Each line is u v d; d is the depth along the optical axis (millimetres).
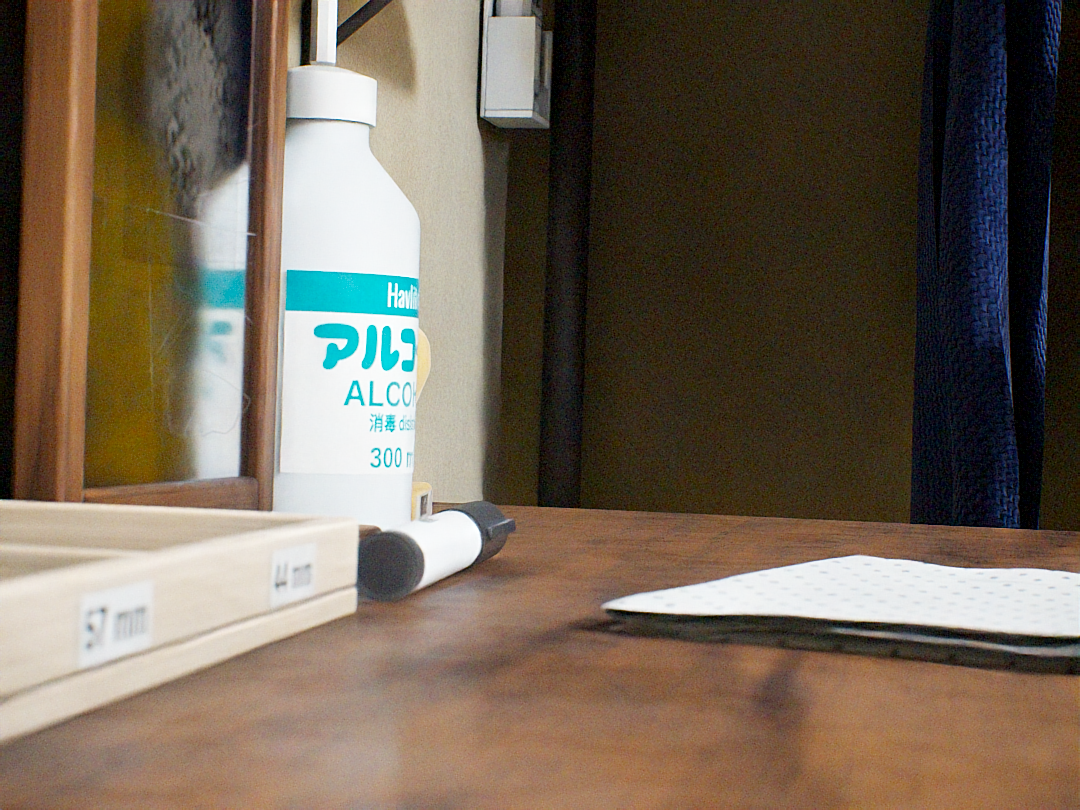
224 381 602
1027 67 966
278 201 625
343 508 636
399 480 651
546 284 1223
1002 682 404
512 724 333
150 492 550
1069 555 753
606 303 1494
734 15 1476
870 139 1458
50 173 505
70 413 506
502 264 1254
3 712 300
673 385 1484
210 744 306
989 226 968
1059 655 424
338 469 634
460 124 1140
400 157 1023
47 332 505
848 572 565
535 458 1372
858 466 1459
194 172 578
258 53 617
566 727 332
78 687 326
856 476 1460
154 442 560
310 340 632
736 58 1475
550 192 1222
